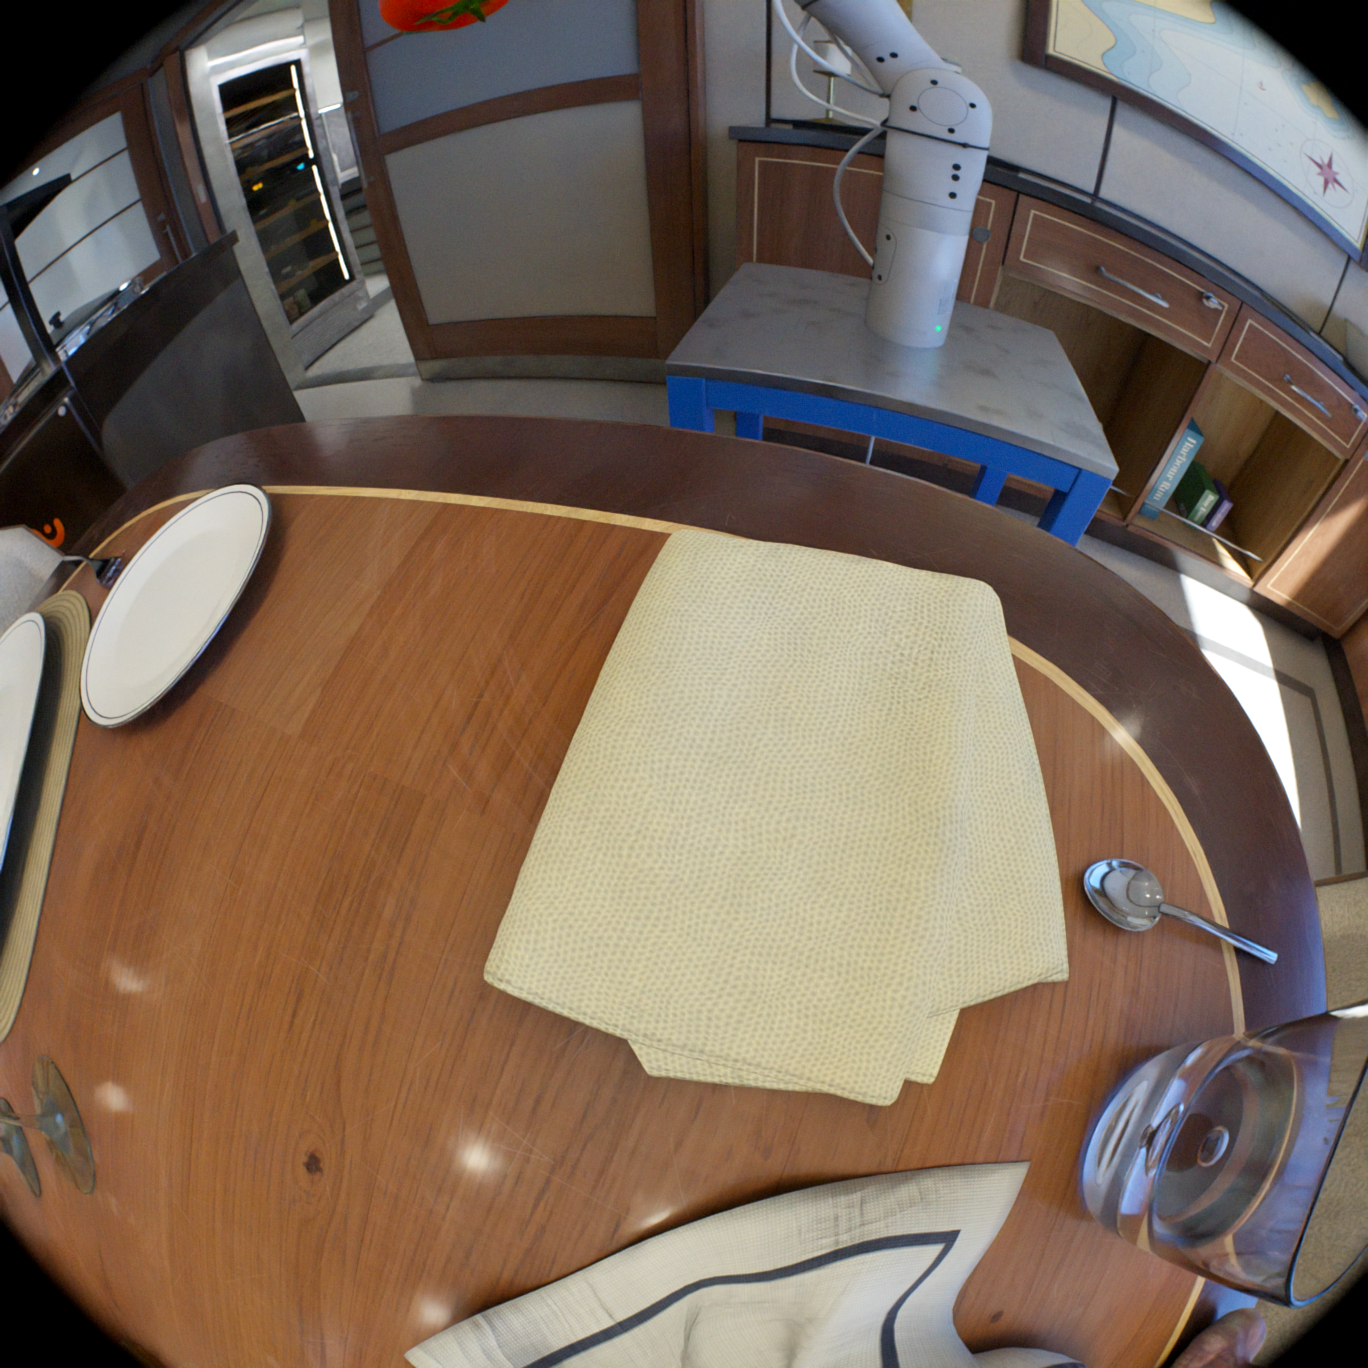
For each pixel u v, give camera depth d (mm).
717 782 152
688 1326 84
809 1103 126
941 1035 131
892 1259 85
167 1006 125
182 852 156
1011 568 213
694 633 170
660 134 840
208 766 175
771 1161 118
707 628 172
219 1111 109
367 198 1000
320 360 1972
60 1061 93
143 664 194
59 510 367
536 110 782
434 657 196
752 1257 93
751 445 250
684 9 499
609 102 766
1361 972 144
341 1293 79
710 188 996
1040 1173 106
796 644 173
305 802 169
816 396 472
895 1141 119
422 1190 108
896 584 176
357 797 170
